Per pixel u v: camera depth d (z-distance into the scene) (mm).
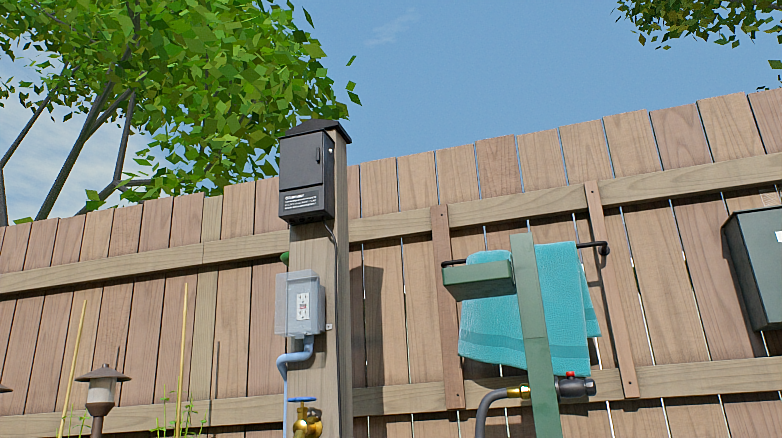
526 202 1868
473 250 1907
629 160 1858
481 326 1651
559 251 1664
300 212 1422
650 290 1705
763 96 1806
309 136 1488
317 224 1483
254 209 2225
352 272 2006
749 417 1528
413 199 2034
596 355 1686
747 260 1548
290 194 1449
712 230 1713
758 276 1510
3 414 2229
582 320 1582
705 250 1700
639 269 1734
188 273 2206
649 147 1853
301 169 1459
